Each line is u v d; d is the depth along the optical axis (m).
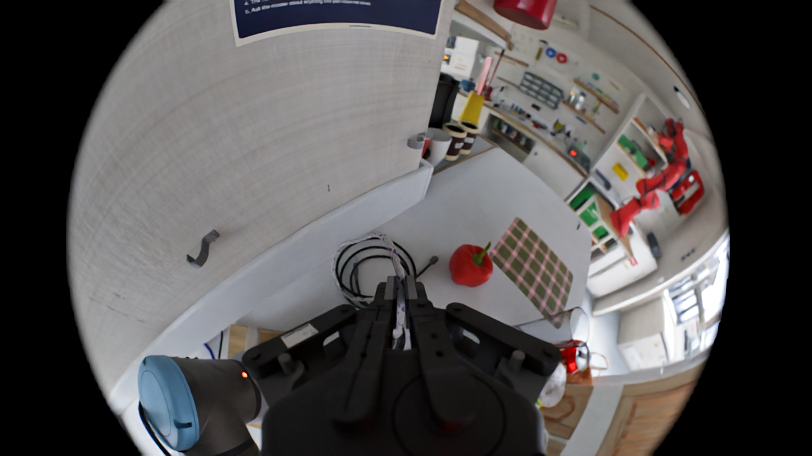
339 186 0.245
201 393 0.059
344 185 0.251
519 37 0.864
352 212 0.288
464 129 0.496
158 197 0.068
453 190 0.483
